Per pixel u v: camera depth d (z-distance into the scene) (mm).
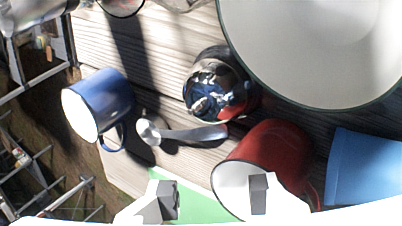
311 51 247
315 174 320
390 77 180
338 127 263
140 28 368
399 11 175
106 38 417
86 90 389
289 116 306
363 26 214
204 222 480
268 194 147
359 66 219
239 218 305
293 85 238
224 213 435
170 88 389
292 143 281
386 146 223
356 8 210
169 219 159
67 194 2716
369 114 249
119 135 523
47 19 285
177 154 449
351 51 227
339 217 108
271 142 278
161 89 400
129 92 428
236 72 291
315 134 297
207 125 383
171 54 360
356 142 237
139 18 361
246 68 235
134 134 492
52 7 273
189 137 379
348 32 225
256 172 351
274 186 149
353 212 109
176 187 166
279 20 251
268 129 297
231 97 286
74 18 441
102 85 403
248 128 356
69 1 288
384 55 198
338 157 230
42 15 269
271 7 247
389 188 209
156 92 421
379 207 107
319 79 239
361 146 231
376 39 206
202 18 309
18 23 247
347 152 230
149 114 420
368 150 225
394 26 185
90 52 457
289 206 132
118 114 419
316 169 316
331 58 238
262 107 321
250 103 310
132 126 484
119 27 390
